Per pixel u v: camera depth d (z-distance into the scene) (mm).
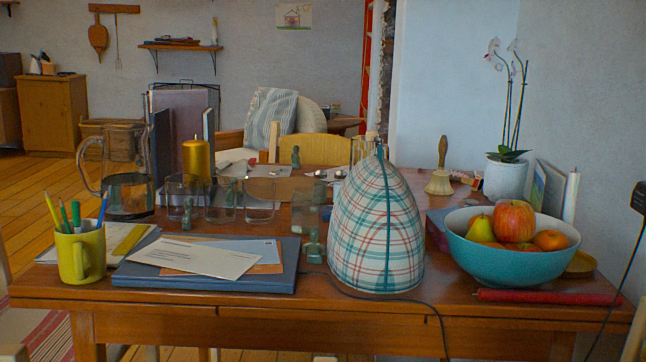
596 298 970
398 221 973
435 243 1209
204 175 1432
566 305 976
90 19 4773
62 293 977
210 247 1097
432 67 1796
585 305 978
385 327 996
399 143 1865
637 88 1035
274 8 4710
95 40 4721
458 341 1000
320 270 1078
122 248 1122
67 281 985
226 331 1006
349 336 1003
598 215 1168
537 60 1563
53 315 1379
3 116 4537
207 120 1504
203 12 4734
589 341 1186
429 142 1862
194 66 4856
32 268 1046
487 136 1851
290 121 3285
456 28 1762
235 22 4749
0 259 1485
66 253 967
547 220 1110
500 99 1818
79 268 939
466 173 1799
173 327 1007
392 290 993
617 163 1097
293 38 4772
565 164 1345
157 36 4796
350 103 4906
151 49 4827
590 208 1205
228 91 4906
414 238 997
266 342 1010
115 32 4796
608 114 1142
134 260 1028
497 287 1024
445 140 1551
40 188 3959
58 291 976
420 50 1783
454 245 1013
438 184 1570
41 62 4727
